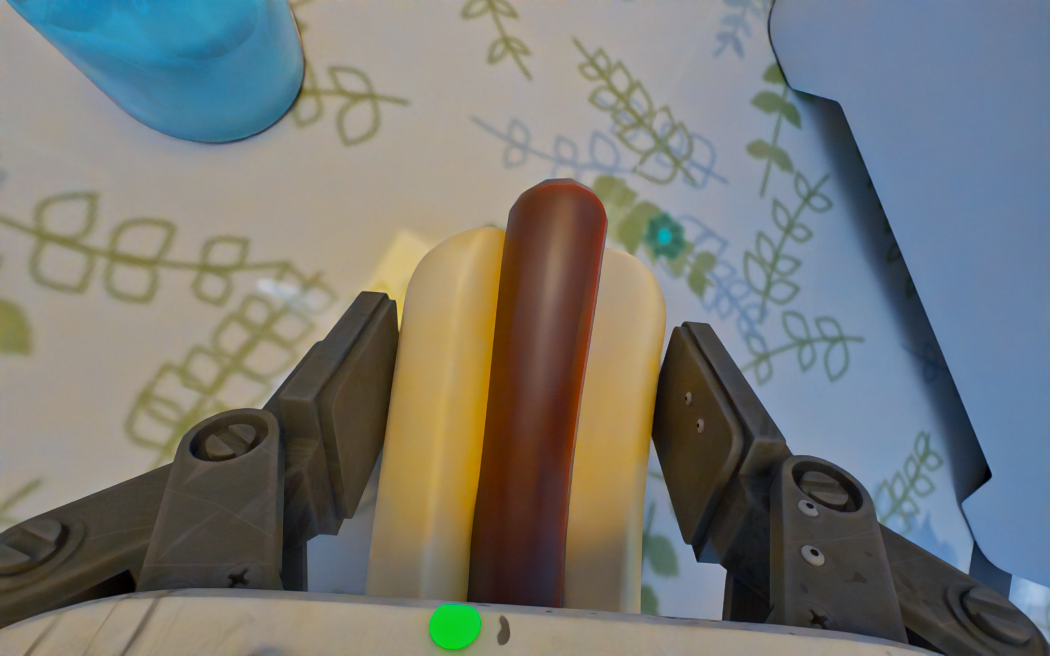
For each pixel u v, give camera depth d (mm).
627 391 99
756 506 69
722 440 76
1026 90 117
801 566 54
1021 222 128
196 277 117
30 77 112
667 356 107
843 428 167
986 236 137
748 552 72
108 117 116
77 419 107
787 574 53
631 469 98
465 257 88
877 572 55
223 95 105
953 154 136
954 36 126
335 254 127
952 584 60
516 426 95
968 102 129
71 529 54
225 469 58
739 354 158
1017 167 125
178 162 119
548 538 96
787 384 162
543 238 92
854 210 179
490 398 98
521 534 94
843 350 170
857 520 61
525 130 146
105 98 116
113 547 54
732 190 165
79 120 114
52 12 82
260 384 118
